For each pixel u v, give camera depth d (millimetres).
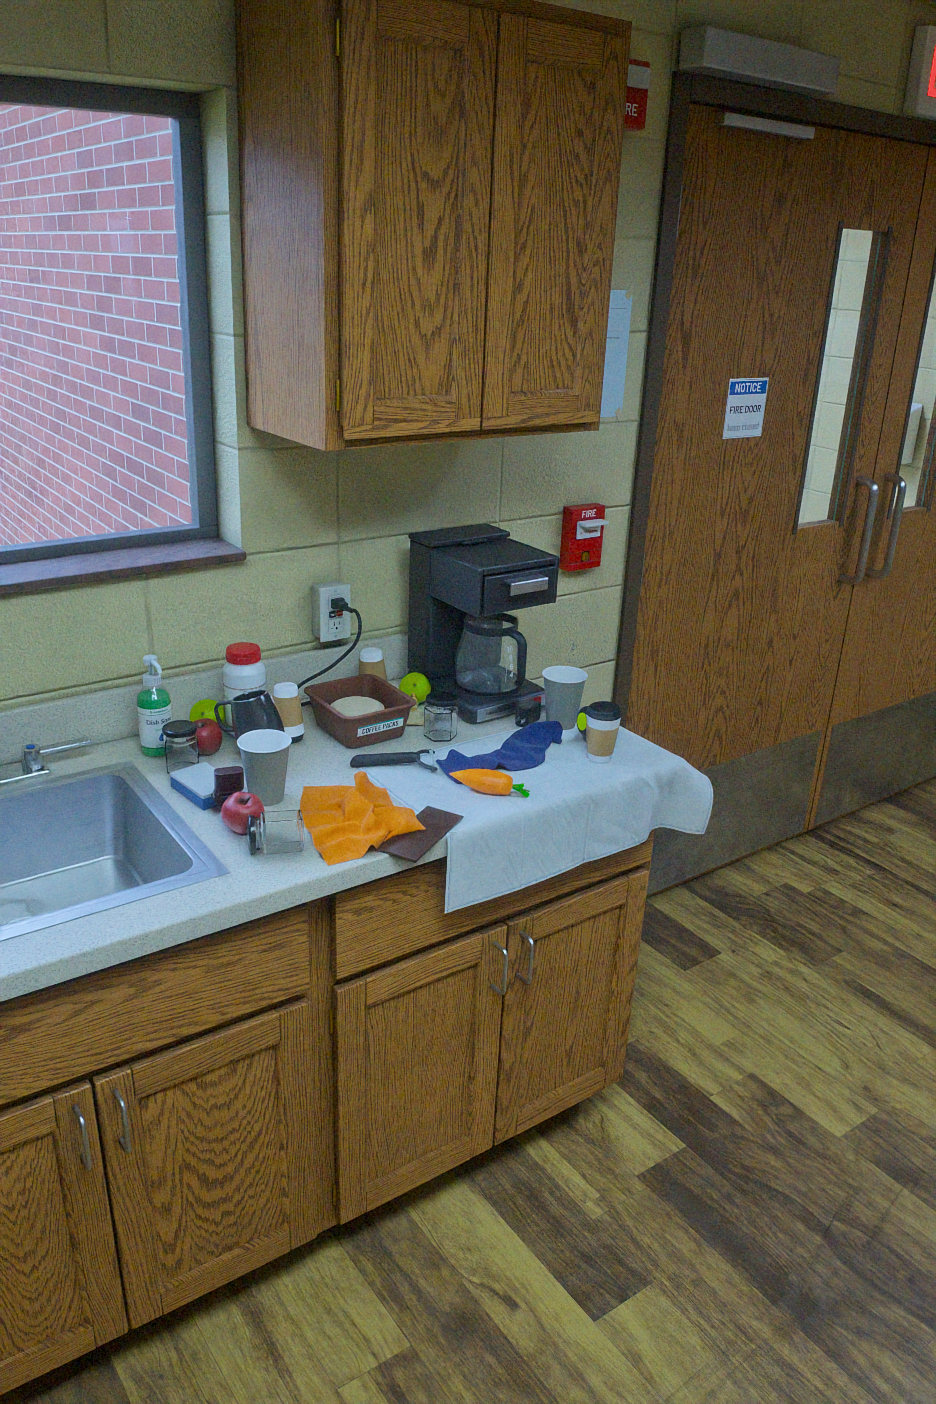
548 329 1888
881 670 3545
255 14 1641
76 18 1570
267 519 2051
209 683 2078
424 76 1592
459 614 2218
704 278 2490
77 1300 1657
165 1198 1690
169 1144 1656
